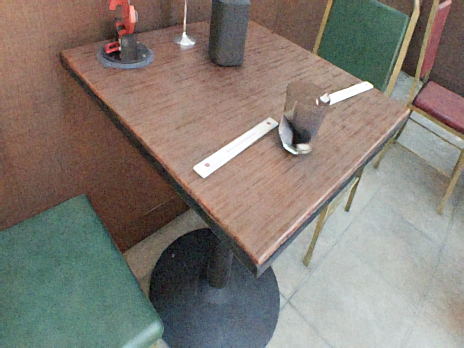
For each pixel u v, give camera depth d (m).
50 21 0.738
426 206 1.866
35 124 0.816
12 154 0.800
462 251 1.644
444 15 1.739
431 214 1.821
